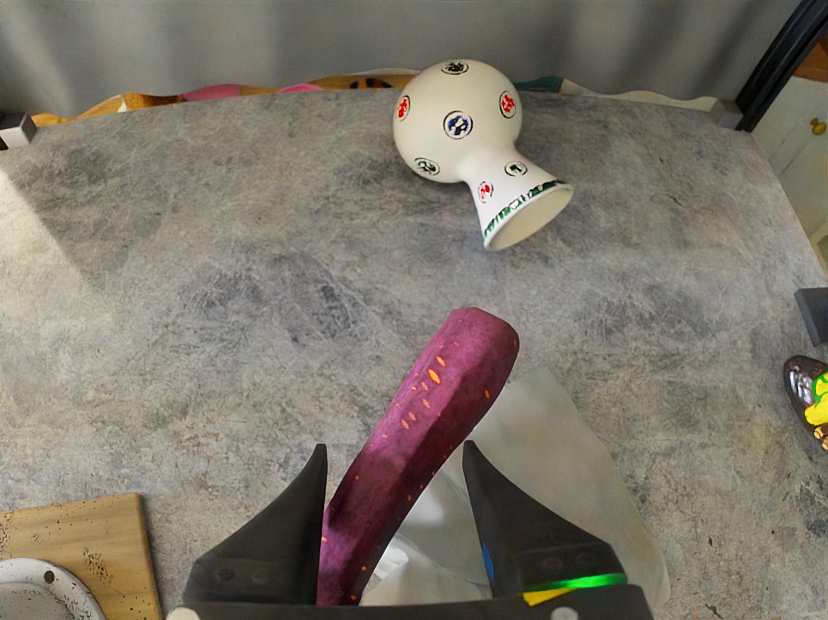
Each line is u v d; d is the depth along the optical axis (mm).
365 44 478
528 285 406
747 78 515
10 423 320
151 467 321
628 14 433
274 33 430
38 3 347
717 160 502
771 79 454
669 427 361
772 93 474
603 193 458
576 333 390
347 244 410
